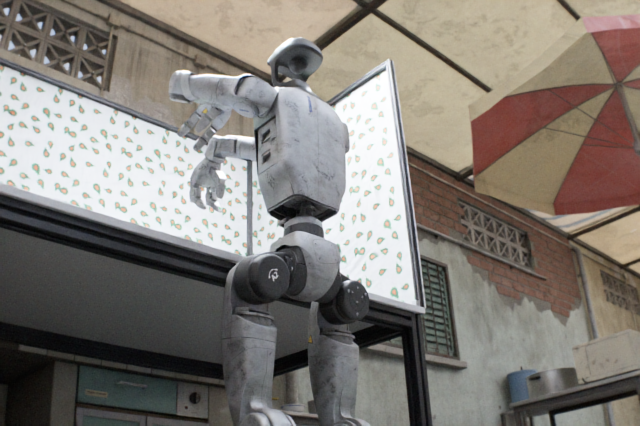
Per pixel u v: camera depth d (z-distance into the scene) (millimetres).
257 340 1209
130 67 3547
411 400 1839
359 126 2447
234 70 4143
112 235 1338
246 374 1182
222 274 1502
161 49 3763
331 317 1399
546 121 3533
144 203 2486
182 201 2619
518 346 5339
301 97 1470
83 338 2049
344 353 1359
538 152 3709
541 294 5967
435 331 4534
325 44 3991
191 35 3941
